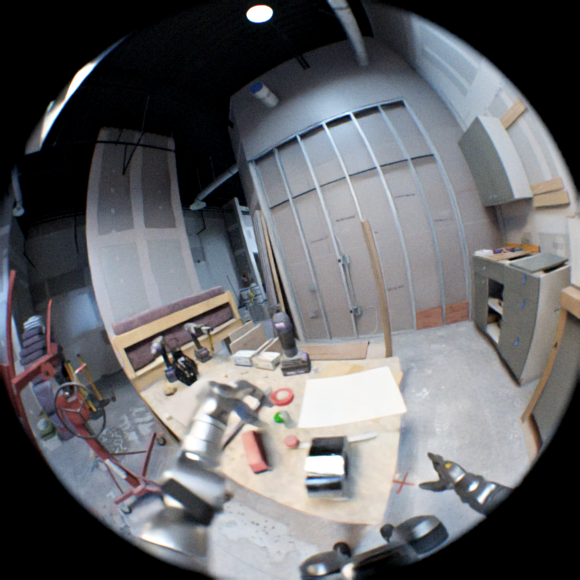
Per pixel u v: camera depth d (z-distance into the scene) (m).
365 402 0.416
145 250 2.261
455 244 1.519
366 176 1.814
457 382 0.926
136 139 1.854
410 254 1.831
